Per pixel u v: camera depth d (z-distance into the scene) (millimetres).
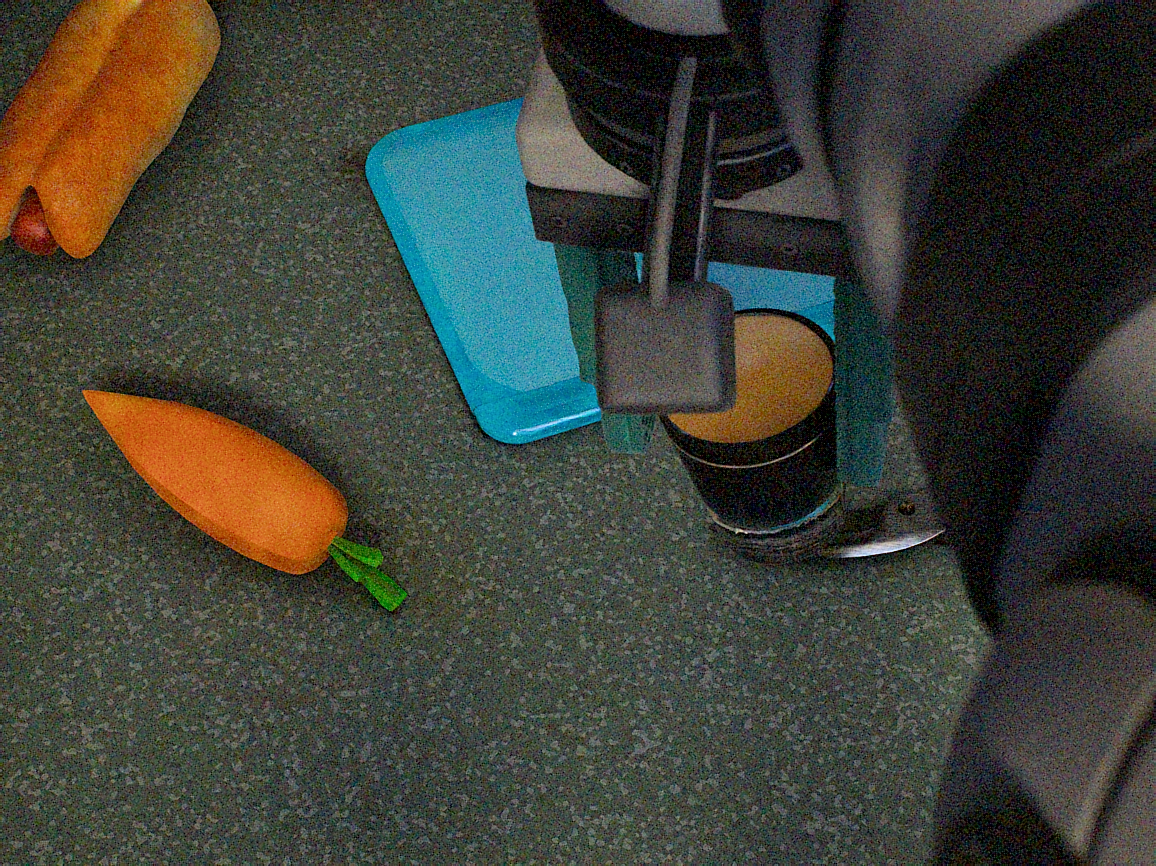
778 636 734
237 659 714
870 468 529
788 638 734
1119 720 106
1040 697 115
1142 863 101
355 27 926
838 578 752
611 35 395
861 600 746
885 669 728
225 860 666
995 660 126
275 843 671
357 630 725
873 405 503
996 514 150
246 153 871
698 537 759
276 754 692
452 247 836
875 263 171
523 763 695
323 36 920
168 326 808
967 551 155
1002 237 144
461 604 734
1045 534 144
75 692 701
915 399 164
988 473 149
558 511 763
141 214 845
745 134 390
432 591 737
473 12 937
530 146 429
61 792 677
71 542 740
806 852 681
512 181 862
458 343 806
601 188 436
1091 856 106
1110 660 109
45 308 810
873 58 162
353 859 669
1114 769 105
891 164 164
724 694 717
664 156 366
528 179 440
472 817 681
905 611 744
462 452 777
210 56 866
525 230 844
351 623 726
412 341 810
